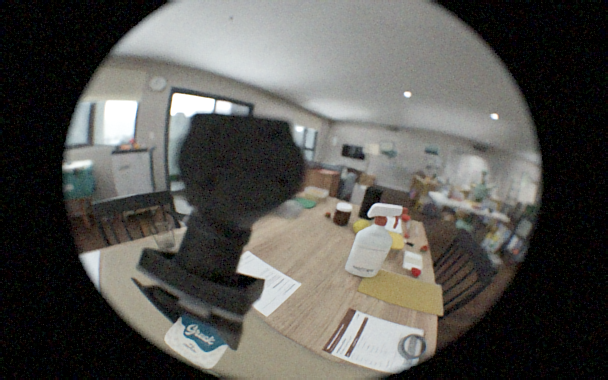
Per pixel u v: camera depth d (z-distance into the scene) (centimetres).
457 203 133.4
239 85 251.2
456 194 371.3
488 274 18.8
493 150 266.3
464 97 130.0
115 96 89.5
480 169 308.8
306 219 74.3
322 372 9.6
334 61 154.7
